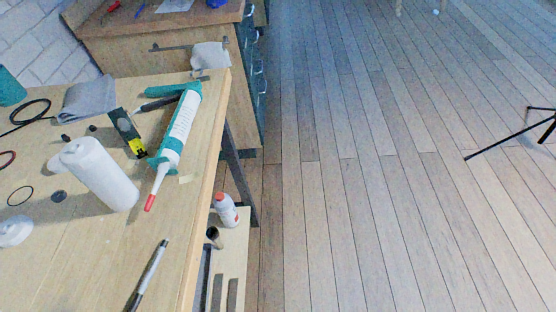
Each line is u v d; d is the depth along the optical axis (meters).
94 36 1.181
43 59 1.058
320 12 3.044
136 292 0.455
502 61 2.173
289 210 1.537
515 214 1.391
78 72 1.224
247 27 1.417
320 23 2.883
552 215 1.368
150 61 1.290
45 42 1.073
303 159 1.757
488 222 1.379
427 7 2.861
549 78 1.994
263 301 1.257
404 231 1.394
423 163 1.643
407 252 1.328
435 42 2.438
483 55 2.247
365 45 2.526
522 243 1.300
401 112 1.932
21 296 0.470
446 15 2.717
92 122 0.754
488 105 1.888
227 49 1.250
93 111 0.775
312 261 1.348
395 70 2.243
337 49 2.532
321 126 1.926
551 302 1.142
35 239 0.538
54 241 0.531
